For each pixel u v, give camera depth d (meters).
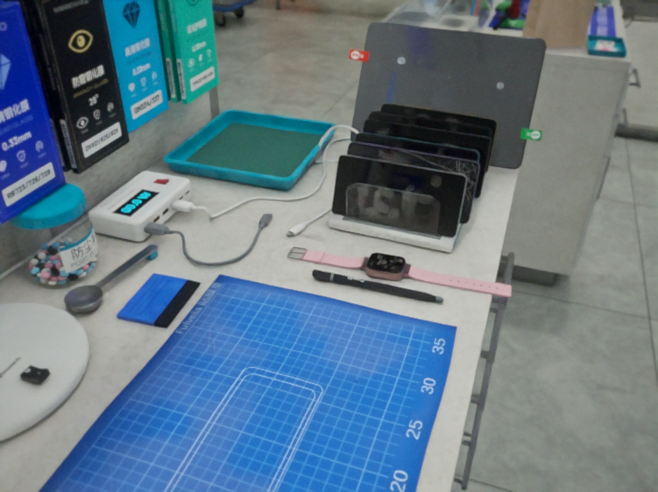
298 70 4.100
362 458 0.456
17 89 0.545
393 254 0.686
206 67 0.843
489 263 0.673
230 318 0.589
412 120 0.805
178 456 0.456
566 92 1.740
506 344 1.868
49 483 0.436
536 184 1.914
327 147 0.918
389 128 0.785
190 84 0.813
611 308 2.017
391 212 0.707
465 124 0.784
